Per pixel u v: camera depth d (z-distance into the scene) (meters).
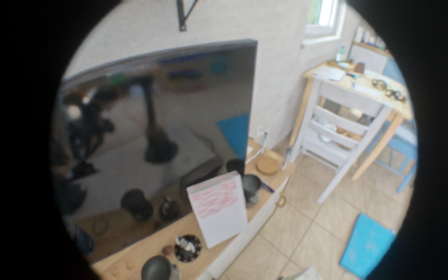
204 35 0.483
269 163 0.667
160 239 0.465
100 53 0.311
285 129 1.580
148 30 0.362
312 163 1.515
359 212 1.145
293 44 0.907
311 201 1.229
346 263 0.863
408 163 1.506
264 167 0.652
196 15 0.429
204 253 0.443
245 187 0.516
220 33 0.521
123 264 0.404
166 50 0.210
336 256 0.932
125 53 0.352
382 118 0.642
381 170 1.446
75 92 0.161
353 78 1.170
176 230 0.488
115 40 0.320
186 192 0.405
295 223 1.106
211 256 0.437
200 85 0.258
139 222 0.365
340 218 1.120
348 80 1.125
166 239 0.467
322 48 1.295
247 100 0.340
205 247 0.455
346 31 1.640
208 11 0.447
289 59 0.960
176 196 0.390
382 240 0.932
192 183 0.398
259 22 0.622
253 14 0.577
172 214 0.426
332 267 0.886
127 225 0.346
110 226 0.315
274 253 0.966
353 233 0.997
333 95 0.750
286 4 0.679
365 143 0.776
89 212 0.264
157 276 0.336
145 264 0.334
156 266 0.350
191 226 0.499
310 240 1.017
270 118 1.178
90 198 0.251
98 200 0.263
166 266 0.350
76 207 0.241
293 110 1.483
